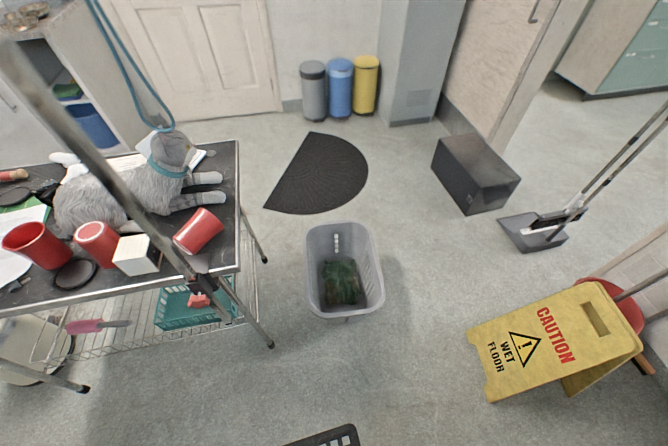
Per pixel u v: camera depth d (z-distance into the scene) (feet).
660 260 3.803
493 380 3.883
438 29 6.281
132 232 2.546
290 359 4.264
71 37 5.217
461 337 4.479
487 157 5.913
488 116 6.232
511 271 5.220
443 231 5.786
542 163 7.147
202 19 6.512
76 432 3.704
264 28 6.848
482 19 5.922
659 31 7.439
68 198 2.266
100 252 2.177
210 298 2.394
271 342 4.215
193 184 2.828
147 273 2.294
